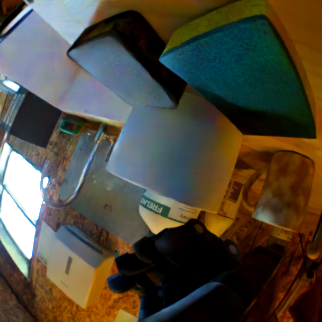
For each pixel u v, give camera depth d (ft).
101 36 0.300
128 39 0.315
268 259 0.317
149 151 0.600
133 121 0.682
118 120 2.004
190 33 0.260
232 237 2.100
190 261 0.469
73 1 0.281
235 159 0.708
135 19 0.306
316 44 0.178
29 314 2.795
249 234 2.036
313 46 0.188
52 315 2.612
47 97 2.226
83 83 2.358
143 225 2.486
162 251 0.372
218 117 0.611
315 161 0.603
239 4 0.183
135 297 2.263
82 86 2.351
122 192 2.696
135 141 0.634
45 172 1.652
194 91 0.594
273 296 1.398
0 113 4.157
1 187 4.694
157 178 0.578
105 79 0.497
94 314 2.362
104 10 0.317
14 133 2.178
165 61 0.316
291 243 1.794
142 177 0.588
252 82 0.275
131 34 0.315
